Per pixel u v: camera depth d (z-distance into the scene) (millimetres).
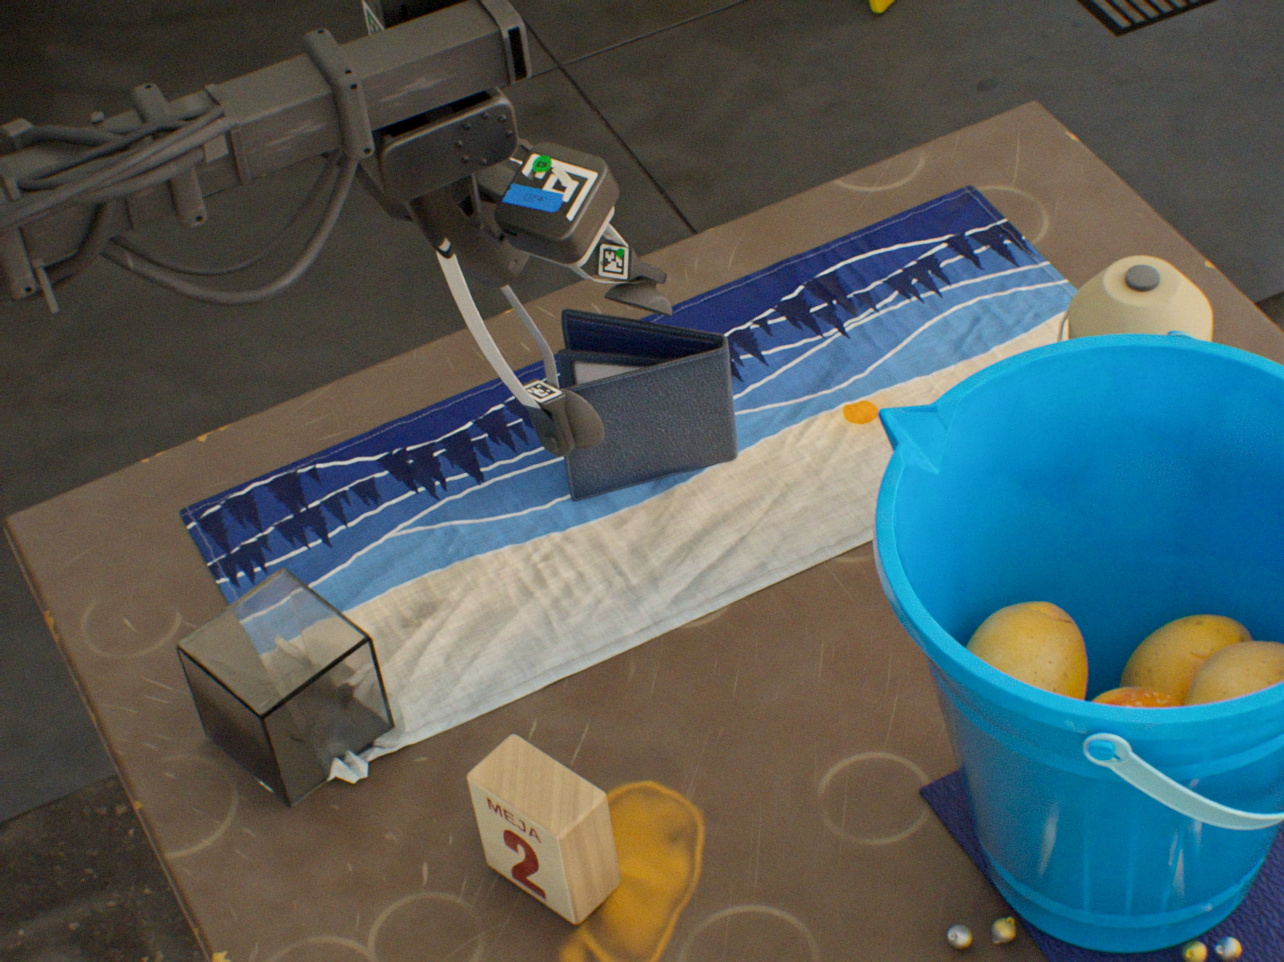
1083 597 1333
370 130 1190
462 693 1459
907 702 1427
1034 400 1257
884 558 1163
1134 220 1691
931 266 1675
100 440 2720
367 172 1269
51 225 1148
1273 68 2981
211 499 1587
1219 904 1268
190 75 3166
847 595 1486
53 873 2327
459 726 1444
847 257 1689
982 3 3118
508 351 1657
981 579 1293
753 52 3088
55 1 3314
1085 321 1360
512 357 1653
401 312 2817
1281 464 1242
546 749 1427
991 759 1186
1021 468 1276
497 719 1445
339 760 1419
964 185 1731
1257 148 2882
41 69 3208
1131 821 1171
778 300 1666
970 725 1179
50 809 2380
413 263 2873
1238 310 1622
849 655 1454
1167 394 1258
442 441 1603
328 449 1608
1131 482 1292
